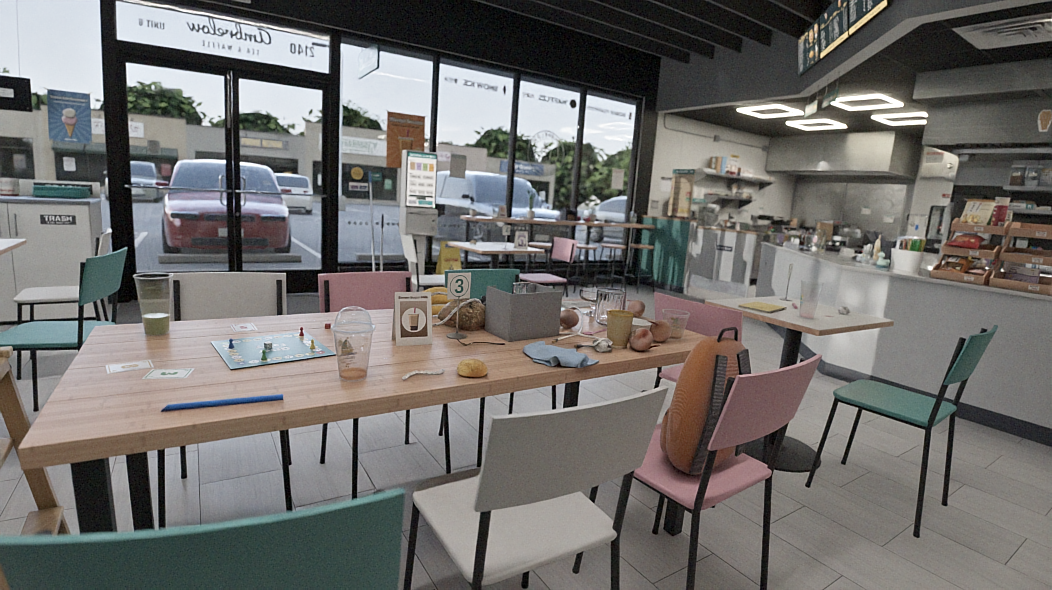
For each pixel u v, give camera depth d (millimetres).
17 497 1765
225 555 536
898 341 3507
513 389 1279
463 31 5809
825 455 2583
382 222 5304
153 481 1949
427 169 5588
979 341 1806
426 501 1211
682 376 1346
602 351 1537
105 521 894
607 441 983
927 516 2074
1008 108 4320
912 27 3513
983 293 3090
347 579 624
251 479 2026
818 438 2782
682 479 1391
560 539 1108
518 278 2565
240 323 1566
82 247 3840
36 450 786
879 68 4570
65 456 809
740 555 1778
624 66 7143
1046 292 2877
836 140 8219
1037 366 2880
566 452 935
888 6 3607
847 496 2202
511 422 853
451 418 2733
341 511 576
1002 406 3026
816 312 2446
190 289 1892
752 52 6251
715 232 6821
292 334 1480
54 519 1250
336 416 1047
